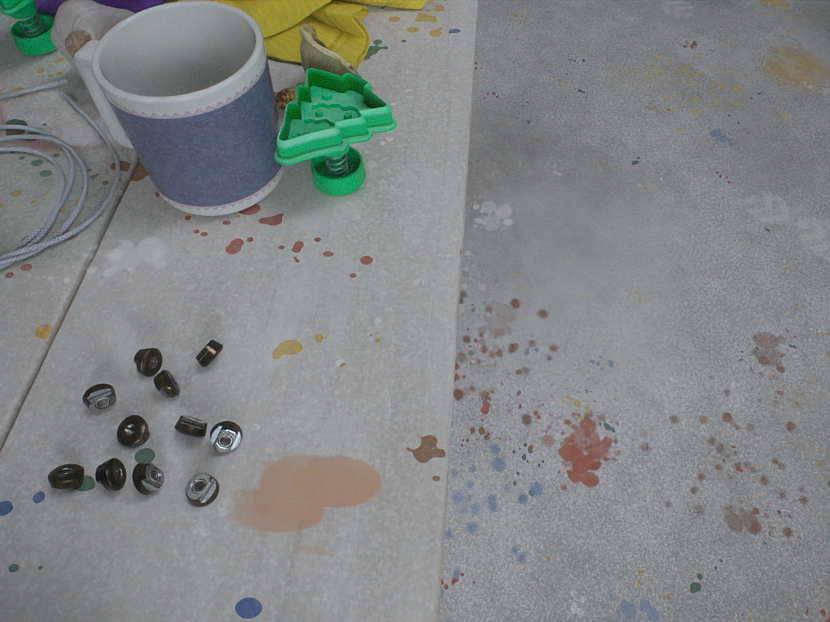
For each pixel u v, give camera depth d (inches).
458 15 19.03
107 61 12.89
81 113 16.60
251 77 12.44
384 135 16.14
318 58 15.17
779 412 38.88
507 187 49.84
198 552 10.55
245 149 13.33
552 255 45.99
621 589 33.47
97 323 13.12
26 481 11.28
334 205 14.83
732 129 53.07
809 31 60.47
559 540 34.92
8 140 16.30
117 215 14.79
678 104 54.96
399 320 13.02
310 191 15.10
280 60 17.96
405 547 10.53
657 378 40.32
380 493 11.04
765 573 33.78
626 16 62.39
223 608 10.06
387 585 10.21
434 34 18.52
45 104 17.07
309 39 14.94
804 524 35.15
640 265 45.34
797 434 38.07
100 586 10.28
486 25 61.99
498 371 40.81
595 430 38.45
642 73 57.41
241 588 10.22
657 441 37.99
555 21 62.15
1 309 13.36
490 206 48.66
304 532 10.70
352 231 14.38
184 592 10.21
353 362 12.50
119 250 14.13
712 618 32.63
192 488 10.87
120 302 13.40
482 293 44.23
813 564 33.98
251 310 13.23
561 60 58.69
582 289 44.27
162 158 13.02
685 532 35.03
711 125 53.39
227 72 14.74
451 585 33.74
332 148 13.35
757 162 50.86
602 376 40.47
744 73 57.14
